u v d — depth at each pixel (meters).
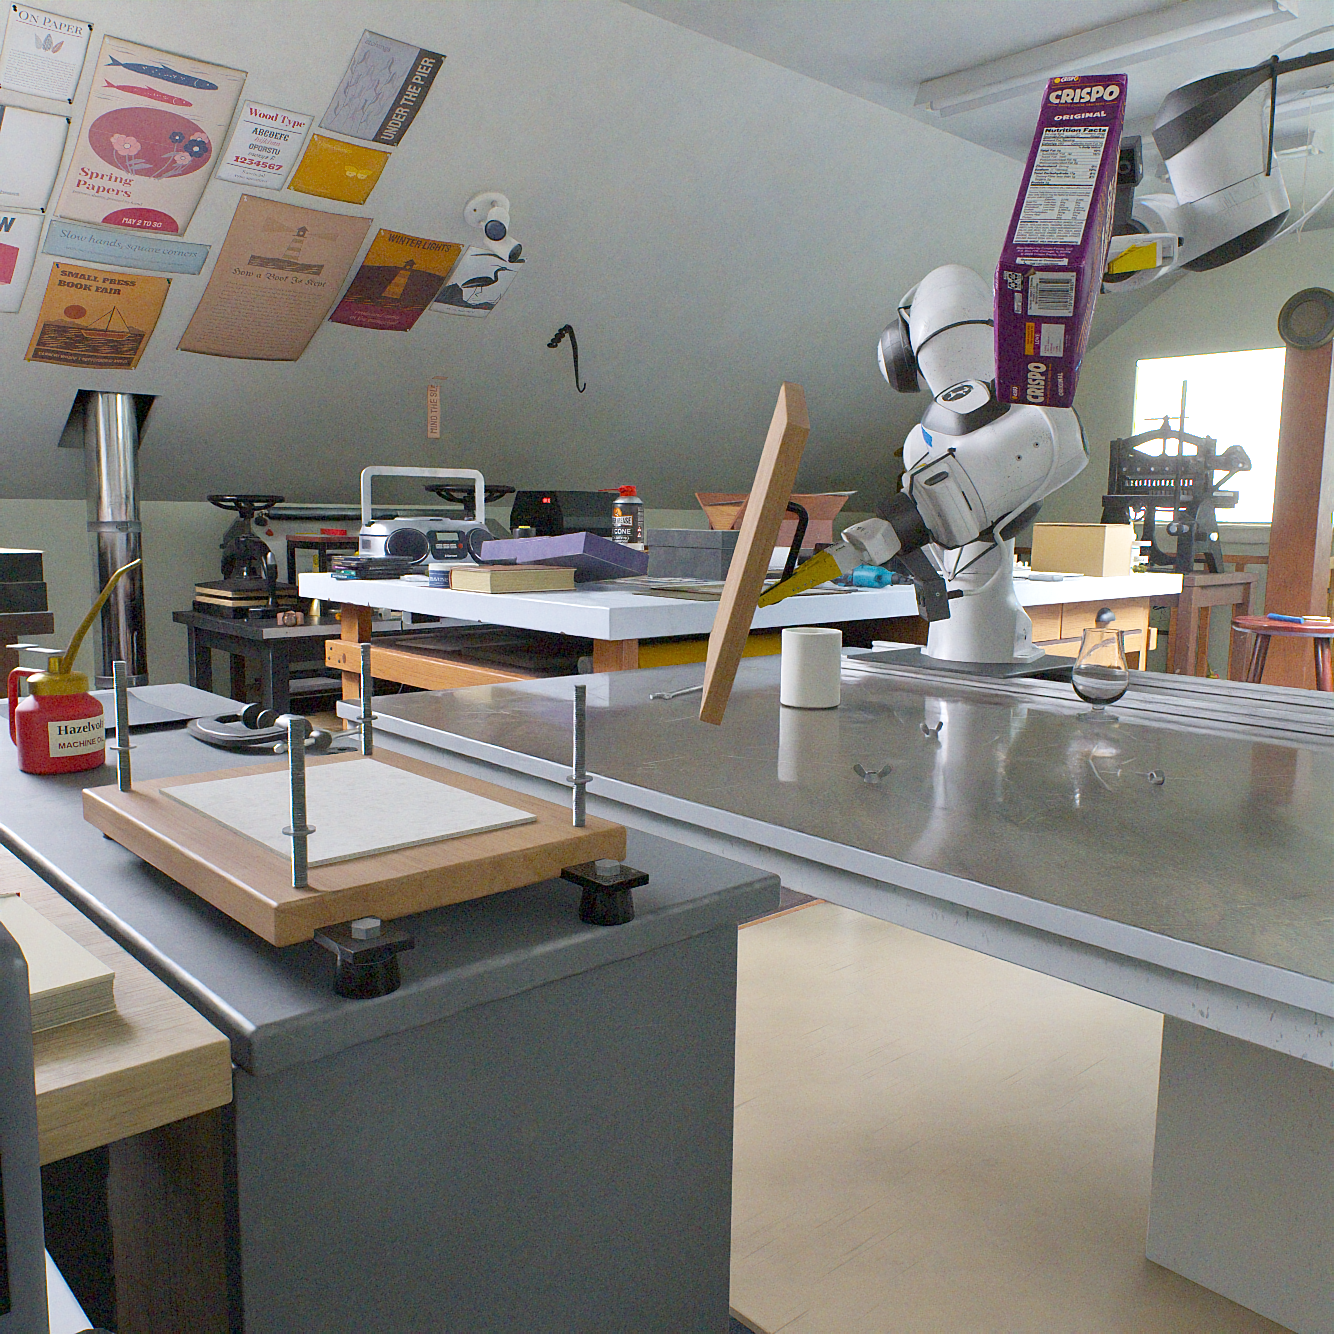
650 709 1.520
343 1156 0.569
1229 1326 1.101
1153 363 6.969
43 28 2.991
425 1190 0.604
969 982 1.903
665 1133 0.722
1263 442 6.574
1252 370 6.588
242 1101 0.530
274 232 3.884
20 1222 0.163
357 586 2.701
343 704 1.538
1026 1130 1.447
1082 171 0.890
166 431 4.638
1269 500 6.574
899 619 2.991
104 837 0.799
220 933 0.625
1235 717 1.482
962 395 1.199
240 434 4.834
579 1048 0.666
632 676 1.820
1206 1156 1.144
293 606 4.321
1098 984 0.772
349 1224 0.575
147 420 4.580
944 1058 1.636
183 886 0.701
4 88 3.101
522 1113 0.643
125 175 3.464
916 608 2.644
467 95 3.692
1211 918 0.756
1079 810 1.029
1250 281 6.542
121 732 0.758
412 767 0.842
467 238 4.281
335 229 3.978
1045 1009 1.803
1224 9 3.413
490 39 3.534
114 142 3.348
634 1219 0.712
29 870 0.727
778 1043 1.674
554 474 6.143
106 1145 0.511
